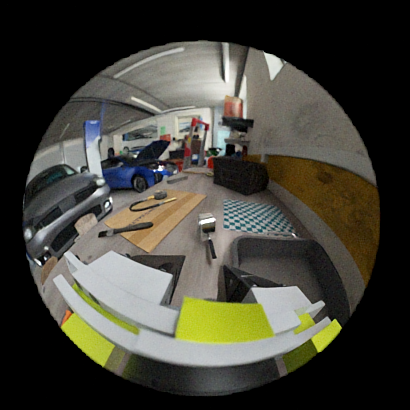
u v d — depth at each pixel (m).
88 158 1.737
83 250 0.211
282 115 0.412
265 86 0.435
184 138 4.185
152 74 0.838
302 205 0.387
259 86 0.545
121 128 4.008
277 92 0.330
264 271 0.205
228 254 0.255
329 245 0.203
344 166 0.109
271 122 0.597
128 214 0.390
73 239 0.663
